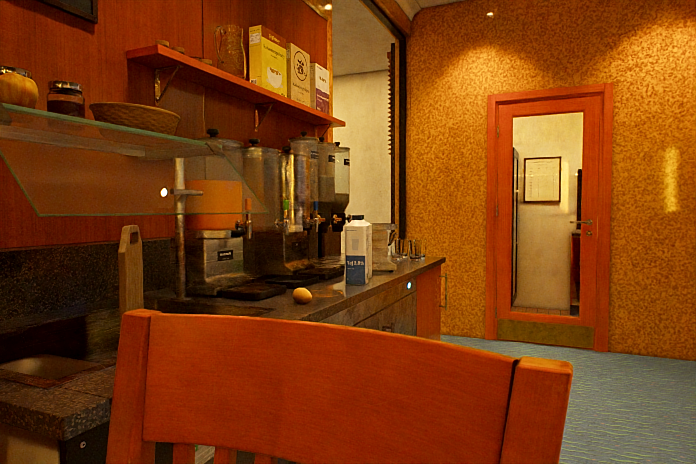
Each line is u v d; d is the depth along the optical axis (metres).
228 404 0.428
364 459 0.369
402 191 4.418
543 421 0.292
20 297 1.119
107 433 0.661
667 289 3.613
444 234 4.302
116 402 0.443
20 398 0.631
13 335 0.980
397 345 0.372
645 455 2.199
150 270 1.476
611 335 3.782
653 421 2.551
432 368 0.351
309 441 0.395
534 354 3.742
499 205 4.092
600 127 3.751
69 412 0.586
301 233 1.862
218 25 1.879
